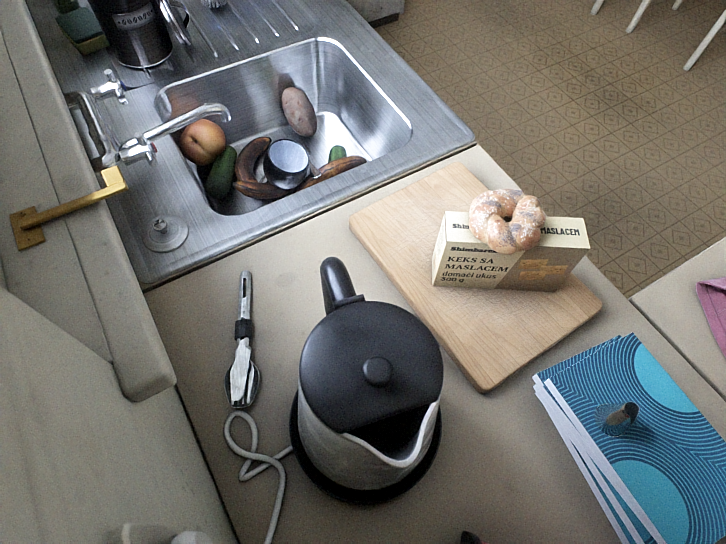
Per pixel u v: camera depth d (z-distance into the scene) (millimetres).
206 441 543
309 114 968
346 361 364
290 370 589
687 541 439
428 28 2432
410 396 355
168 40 879
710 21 2538
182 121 713
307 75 980
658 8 2586
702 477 468
